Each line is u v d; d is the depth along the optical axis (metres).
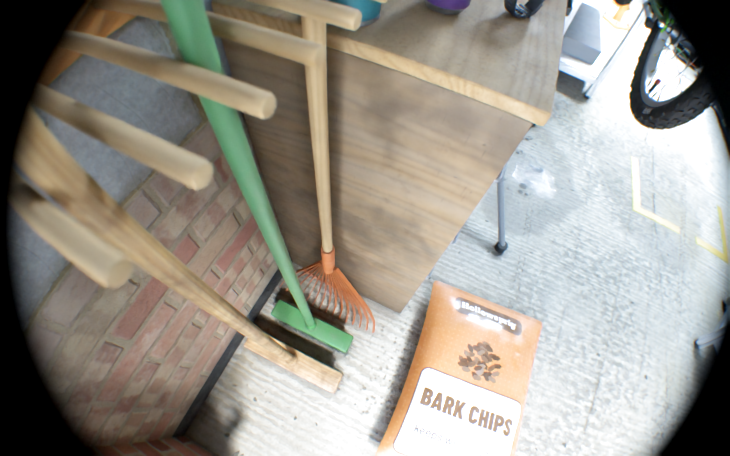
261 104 0.172
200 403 0.908
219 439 0.886
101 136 0.154
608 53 2.247
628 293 1.247
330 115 0.473
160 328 0.592
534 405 1.012
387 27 0.377
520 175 1.503
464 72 0.345
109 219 0.170
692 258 1.370
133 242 0.195
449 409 0.885
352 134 0.487
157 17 0.223
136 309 0.507
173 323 0.629
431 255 0.687
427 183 0.504
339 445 0.914
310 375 0.911
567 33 1.798
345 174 0.580
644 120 0.562
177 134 0.447
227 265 0.750
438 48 0.364
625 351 1.124
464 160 0.433
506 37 0.396
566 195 1.472
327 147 0.436
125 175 0.390
